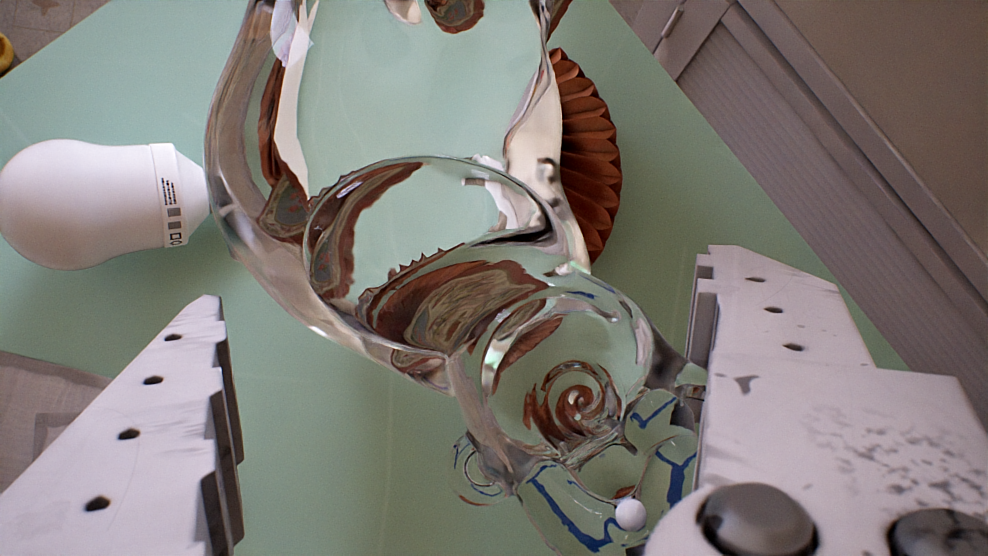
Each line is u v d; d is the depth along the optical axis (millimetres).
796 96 551
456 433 317
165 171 287
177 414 76
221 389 81
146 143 323
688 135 332
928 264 550
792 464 51
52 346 314
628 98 333
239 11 330
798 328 90
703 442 58
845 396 58
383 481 314
